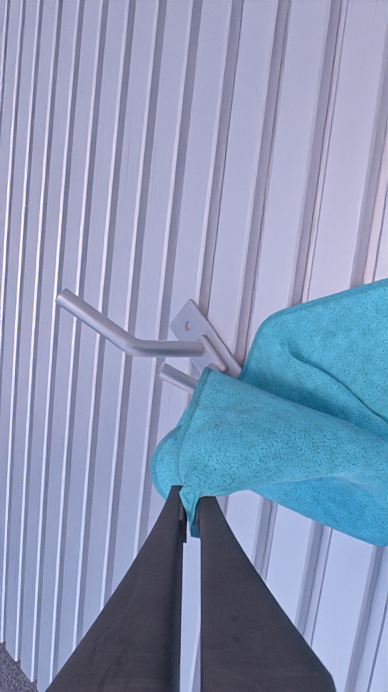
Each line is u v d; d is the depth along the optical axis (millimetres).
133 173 300
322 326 213
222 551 121
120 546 321
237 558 118
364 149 199
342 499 193
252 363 234
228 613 102
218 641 96
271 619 99
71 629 368
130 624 103
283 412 166
